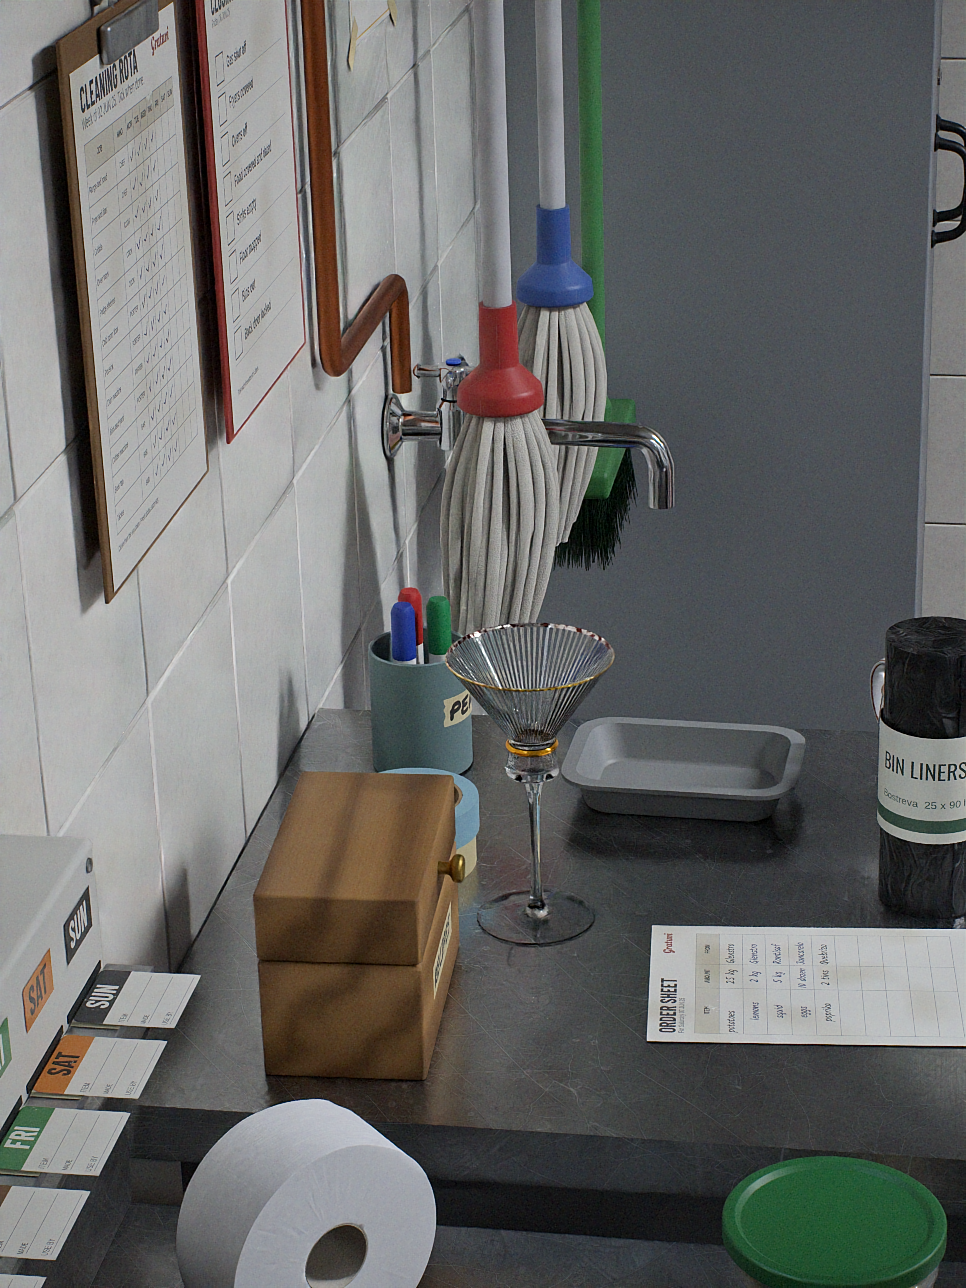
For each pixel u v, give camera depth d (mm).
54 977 1318
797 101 2899
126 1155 1681
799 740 2083
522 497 2260
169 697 1811
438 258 2685
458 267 2789
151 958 1793
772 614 3122
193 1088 1721
